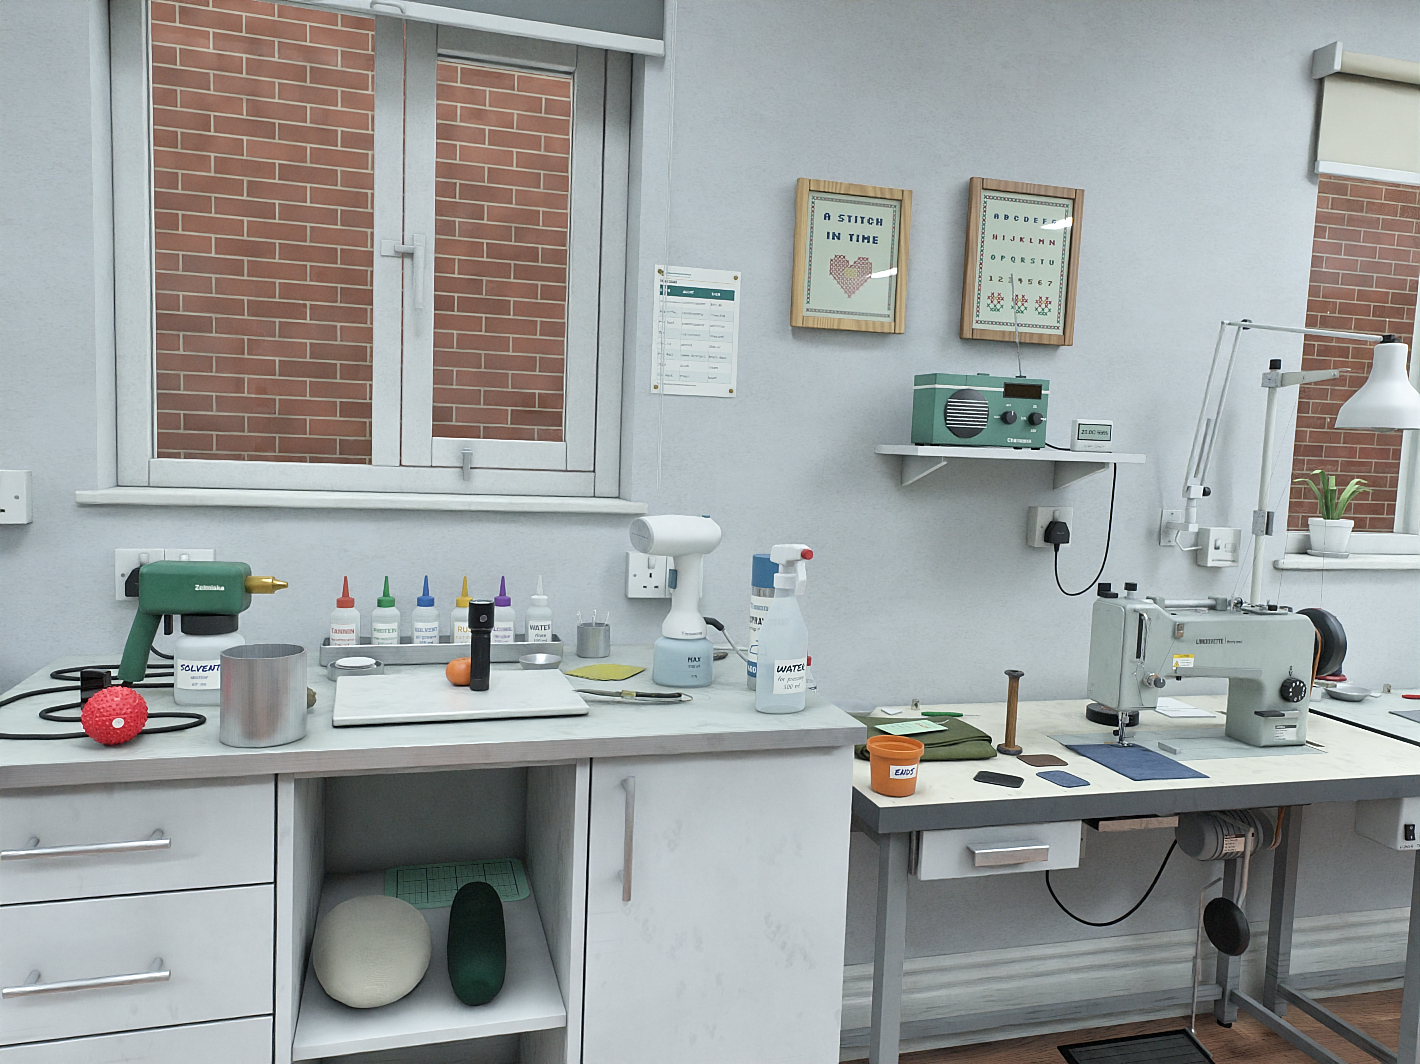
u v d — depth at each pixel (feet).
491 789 6.314
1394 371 5.902
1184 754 6.213
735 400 6.635
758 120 6.507
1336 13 7.620
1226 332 7.622
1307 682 6.471
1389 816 6.146
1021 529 7.304
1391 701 7.857
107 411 5.847
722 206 6.494
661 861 4.726
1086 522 7.446
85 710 4.068
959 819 5.211
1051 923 7.681
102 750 4.065
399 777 6.155
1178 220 7.420
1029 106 7.014
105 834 4.076
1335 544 8.190
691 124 6.393
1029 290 7.065
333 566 6.054
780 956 4.938
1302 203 7.698
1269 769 5.985
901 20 6.706
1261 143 7.551
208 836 4.181
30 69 5.421
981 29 6.866
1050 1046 7.522
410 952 4.814
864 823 5.836
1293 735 6.478
